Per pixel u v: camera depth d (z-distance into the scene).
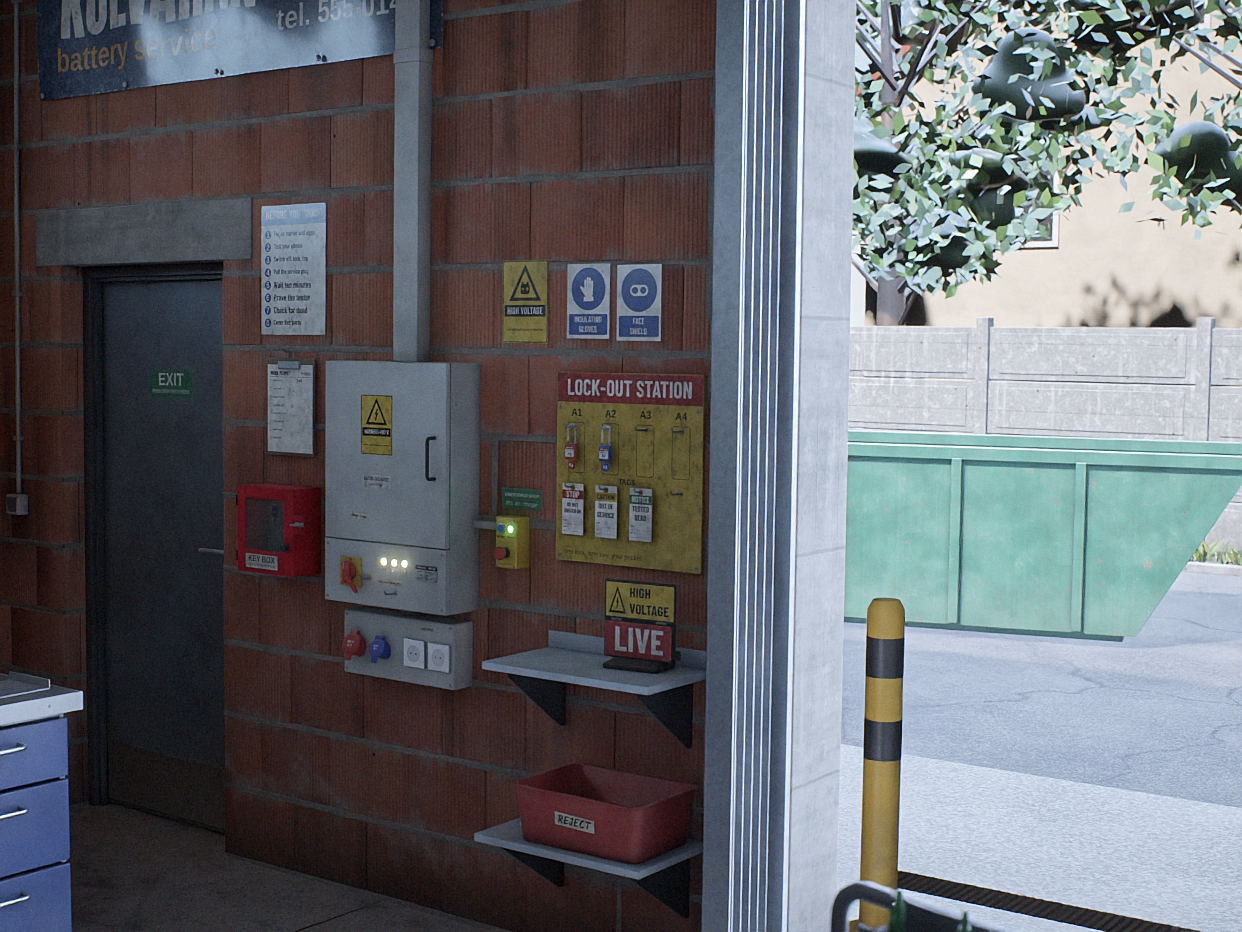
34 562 6.363
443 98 5.043
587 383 4.761
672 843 4.526
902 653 5.014
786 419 4.351
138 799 6.297
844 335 4.531
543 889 4.963
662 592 4.546
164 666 6.168
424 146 5.051
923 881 5.614
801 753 4.457
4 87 6.341
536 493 4.901
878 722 5.008
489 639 5.038
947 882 5.605
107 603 6.348
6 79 6.329
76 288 6.244
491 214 4.954
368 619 5.207
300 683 5.529
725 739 4.188
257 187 5.539
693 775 4.629
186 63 5.693
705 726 4.221
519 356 4.919
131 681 6.286
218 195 5.654
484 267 4.982
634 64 4.630
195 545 6.031
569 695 4.870
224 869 5.644
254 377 5.588
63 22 6.067
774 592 4.397
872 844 5.038
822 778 4.559
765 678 4.373
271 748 5.629
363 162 5.249
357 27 5.206
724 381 4.139
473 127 4.979
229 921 5.132
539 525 4.906
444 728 5.163
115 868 5.628
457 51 5.002
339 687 5.422
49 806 4.224
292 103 5.422
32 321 6.296
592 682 4.439
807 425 4.392
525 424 4.917
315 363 5.415
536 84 4.834
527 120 4.859
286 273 5.468
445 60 5.031
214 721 6.018
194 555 6.037
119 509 6.277
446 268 5.069
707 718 4.217
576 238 4.776
